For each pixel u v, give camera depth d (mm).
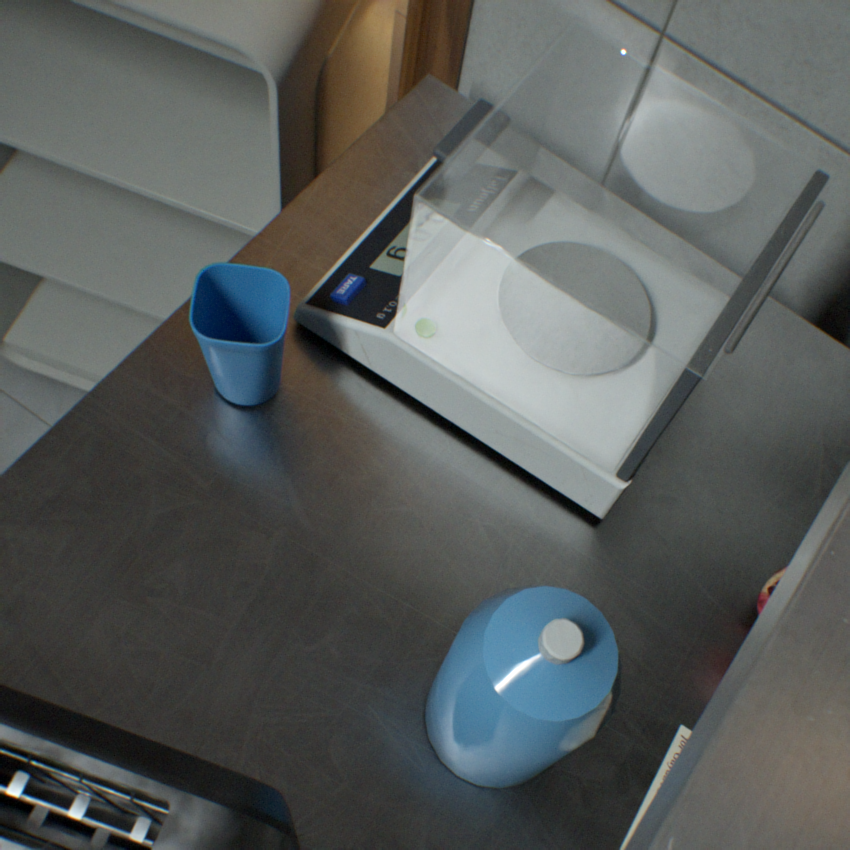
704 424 807
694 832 246
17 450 1639
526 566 733
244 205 1186
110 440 716
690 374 566
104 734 476
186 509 706
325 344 776
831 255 898
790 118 818
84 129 1189
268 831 479
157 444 721
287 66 949
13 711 469
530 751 540
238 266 673
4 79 1197
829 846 250
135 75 1232
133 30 1259
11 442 1642
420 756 668
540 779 676
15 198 1453
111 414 724
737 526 776
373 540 721
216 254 1474
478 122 651
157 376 741
